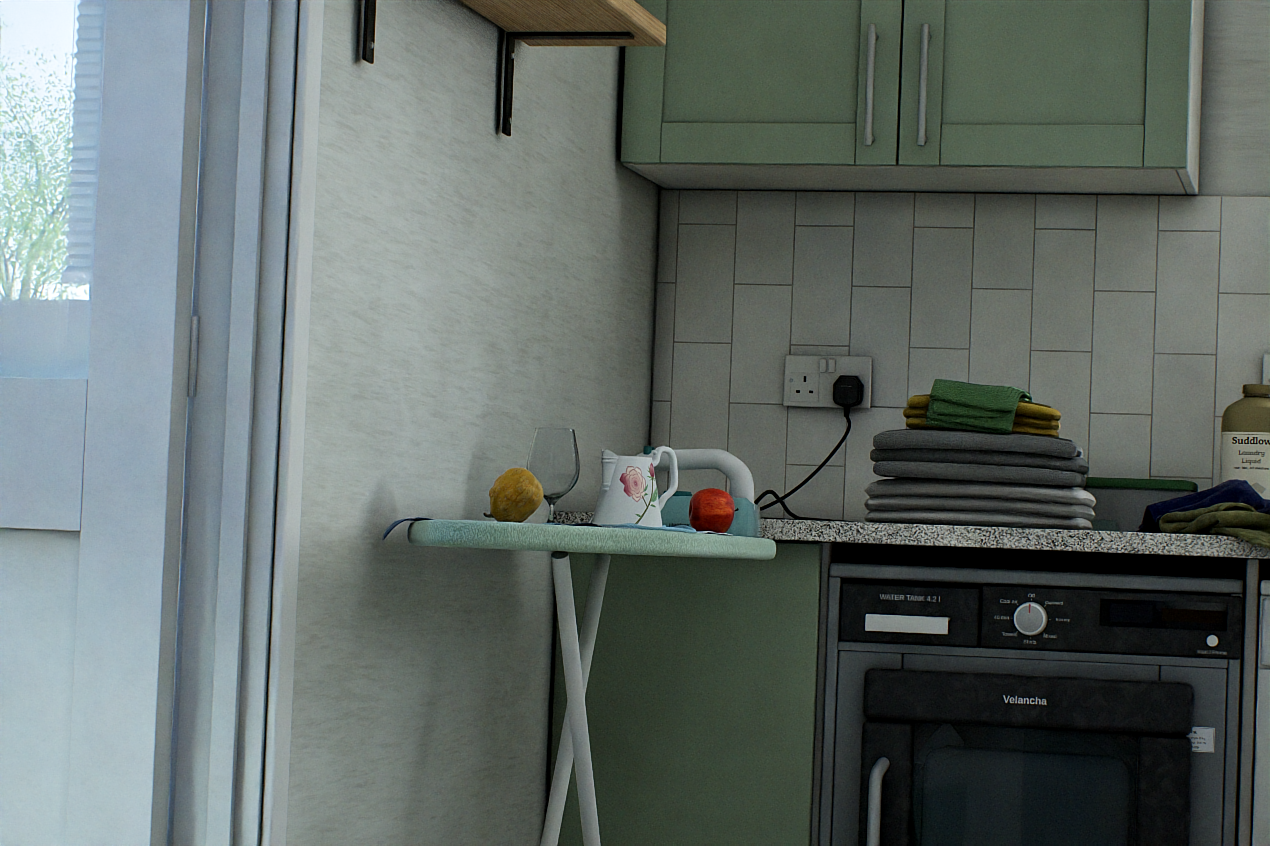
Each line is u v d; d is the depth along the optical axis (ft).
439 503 13.065
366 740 12.198
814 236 16.652
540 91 14.448
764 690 14.664
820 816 14.573
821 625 14.683
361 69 11.899
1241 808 14.181
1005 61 15.434
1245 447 15.566
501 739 14.116
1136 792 14.118
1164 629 14.228
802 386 16.566
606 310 15.816
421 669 12.884
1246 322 16.091
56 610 11.181
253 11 11.151
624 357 16.226
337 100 11.635
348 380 11.855
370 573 12.186
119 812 11.004
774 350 16.670
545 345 14.667
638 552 11.869
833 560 14.798
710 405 16.736
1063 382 16.297
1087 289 16.293
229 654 11.040
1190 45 15.244
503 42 13.814
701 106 15.788
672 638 14.782
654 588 14.816
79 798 11.058
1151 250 16.226
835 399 16.440
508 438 14.084
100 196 11.167
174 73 11.099
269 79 11.164
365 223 12.000
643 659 14.810
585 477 15.491
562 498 15.060
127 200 11.131
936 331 16.469
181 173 11.069
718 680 14.718
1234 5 16.221
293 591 11.181
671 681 14.772
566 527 11.476
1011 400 14.903
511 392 14.111
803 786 14.595
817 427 16.592
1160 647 14.228
